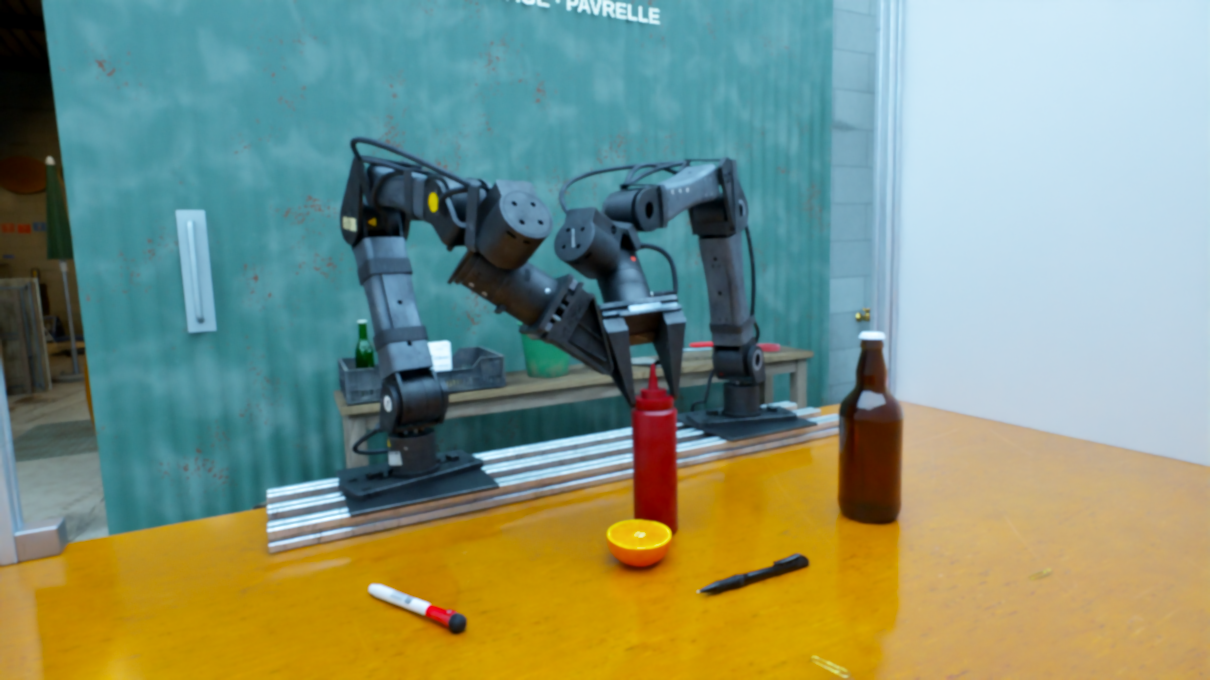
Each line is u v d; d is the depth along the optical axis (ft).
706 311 10.113
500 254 2.147
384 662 1.807
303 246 7.458
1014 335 3.967
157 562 2.464
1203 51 3.076
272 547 2.505
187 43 6.807
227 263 7.143
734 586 2.136
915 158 4.469
